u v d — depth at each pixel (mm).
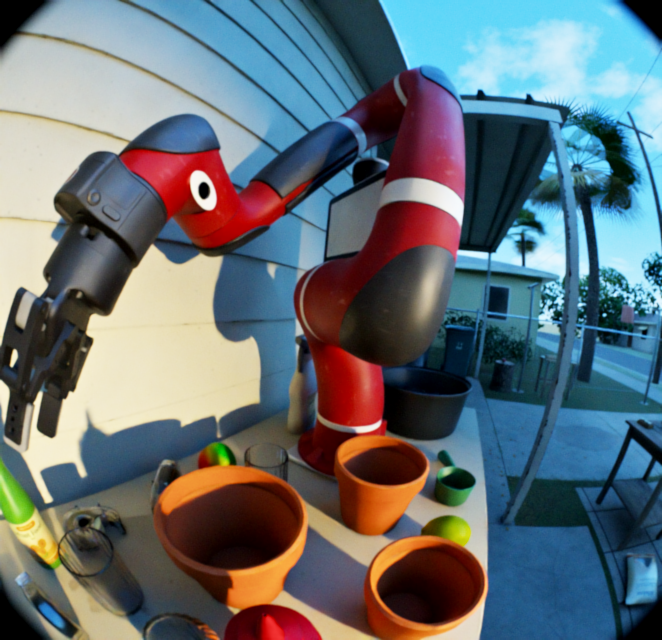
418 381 831
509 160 1456
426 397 562
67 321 120
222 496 242
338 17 591
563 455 1491
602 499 775
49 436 112
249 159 508
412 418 590
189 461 409
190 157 186
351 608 169
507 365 3315
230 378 556
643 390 2691
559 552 598
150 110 269
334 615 158
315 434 500
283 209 345
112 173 126
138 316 347
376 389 466
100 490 258
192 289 444
